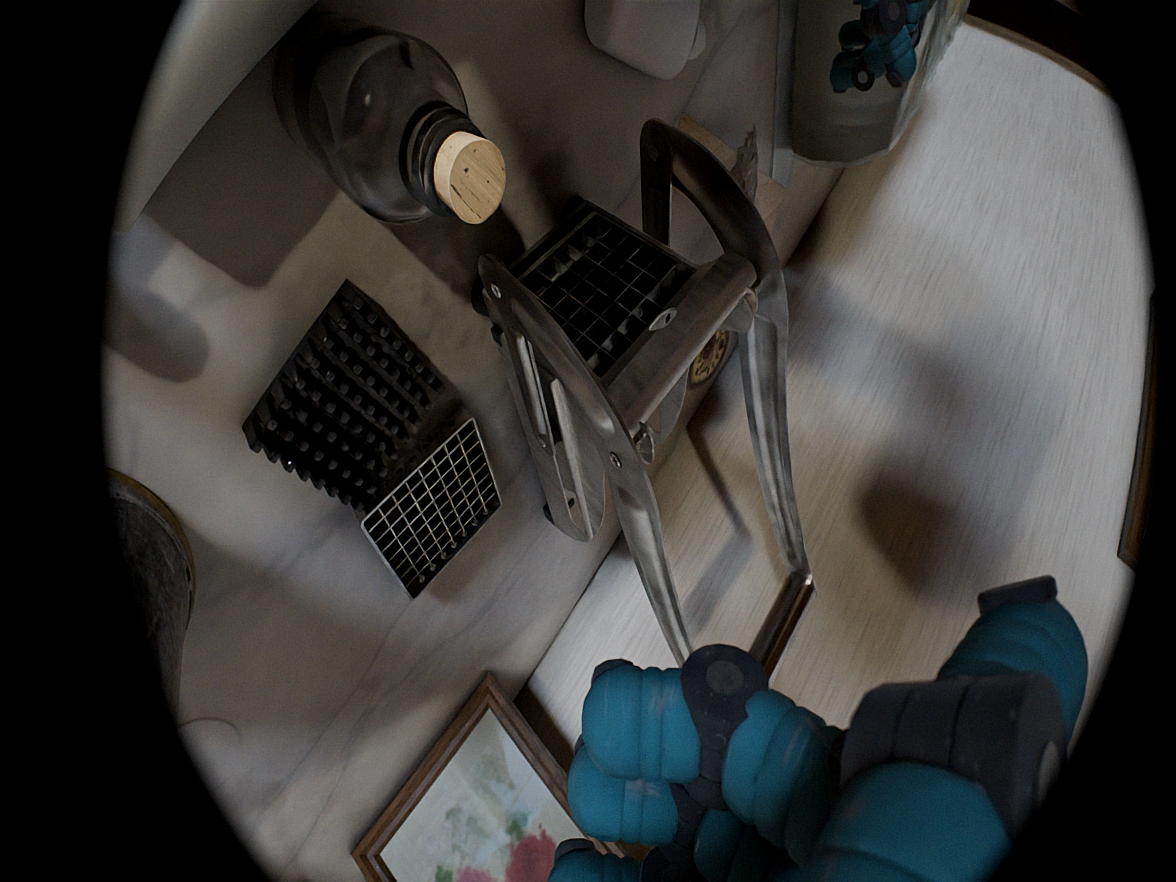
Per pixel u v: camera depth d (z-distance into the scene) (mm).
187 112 97
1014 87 697
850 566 455
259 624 204
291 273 167
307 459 192
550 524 387
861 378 539
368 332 198
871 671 411
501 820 351
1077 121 640
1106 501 414
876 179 667
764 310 228
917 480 475
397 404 211
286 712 234
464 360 252
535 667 476
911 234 612
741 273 213
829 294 598
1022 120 662
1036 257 555
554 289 237
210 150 132
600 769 70
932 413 502
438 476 256
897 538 456
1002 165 631
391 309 206
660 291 232
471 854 339
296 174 156
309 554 216
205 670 186
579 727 443
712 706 67
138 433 138
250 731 217
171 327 139
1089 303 510
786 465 275
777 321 226
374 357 199
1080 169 599
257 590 198
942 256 587
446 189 100
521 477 331
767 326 236
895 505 470
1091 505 418
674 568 492
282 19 109
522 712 459
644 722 68
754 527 493
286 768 246
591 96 253
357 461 216
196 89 96
